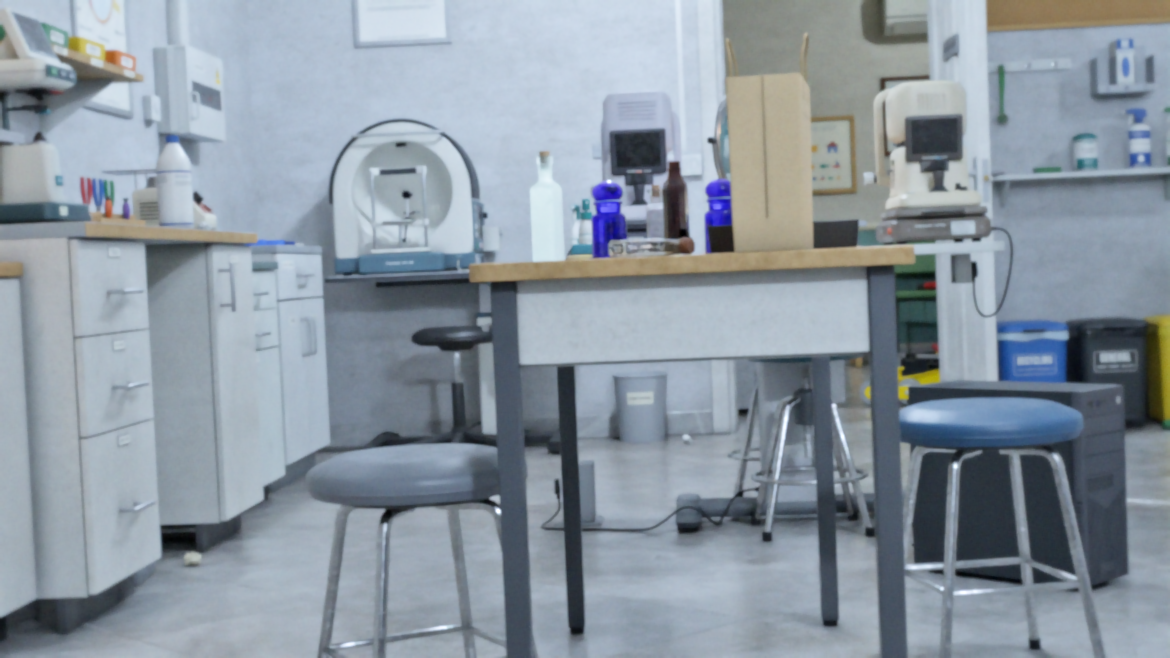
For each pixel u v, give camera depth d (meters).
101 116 5.253
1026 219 6.924
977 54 6.003
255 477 4.822
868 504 4.614
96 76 4.673
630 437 6.821
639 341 2.228
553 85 7.024
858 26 11.070
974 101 6.062
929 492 3.776
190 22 6.257
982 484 3.666
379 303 7.110
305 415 6.002
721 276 2.218
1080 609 3.344
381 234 6.744
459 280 6.752
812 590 3.648
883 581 2.213
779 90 2.190
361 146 6.638
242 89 6.965
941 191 4.440
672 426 7.038
